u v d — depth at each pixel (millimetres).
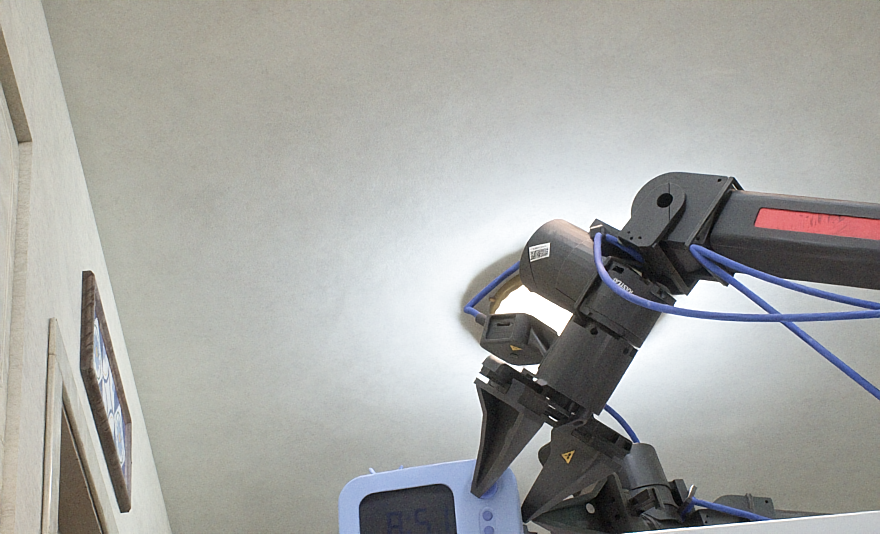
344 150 3455
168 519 4445
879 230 1393
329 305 3828
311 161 3472
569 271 1492
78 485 3191
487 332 1544
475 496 1479
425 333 3933
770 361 4122
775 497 4598
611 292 1468
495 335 1539
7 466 2583
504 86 3354
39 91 3014
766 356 4105
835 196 3681
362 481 1503
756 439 4376
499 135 3457
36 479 2723
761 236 1434
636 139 3497
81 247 3352
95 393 3286
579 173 3562
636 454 1676
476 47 3269
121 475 3513
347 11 3175
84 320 3281
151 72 3253
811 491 4589
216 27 3180
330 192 3546
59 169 3163
